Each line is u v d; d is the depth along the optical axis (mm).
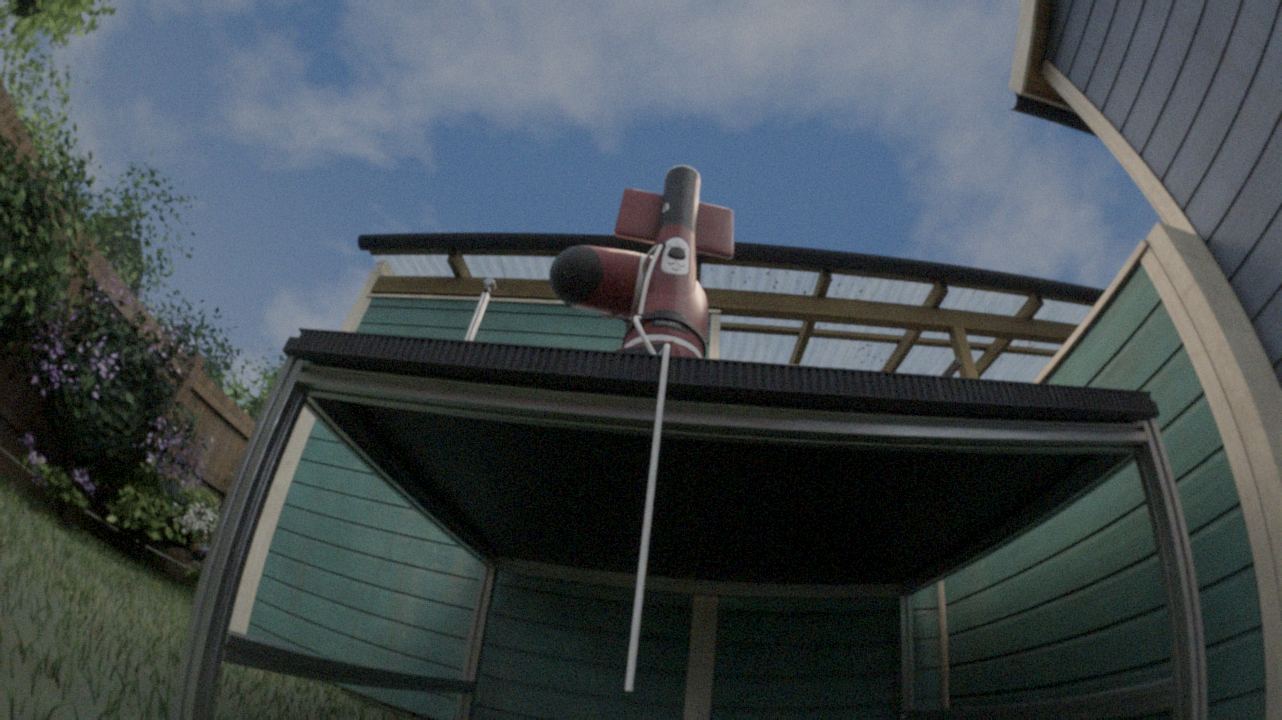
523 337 2487
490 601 1670
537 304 2610
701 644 1669
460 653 1632
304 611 1664
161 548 2756
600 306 1019
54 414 1513
